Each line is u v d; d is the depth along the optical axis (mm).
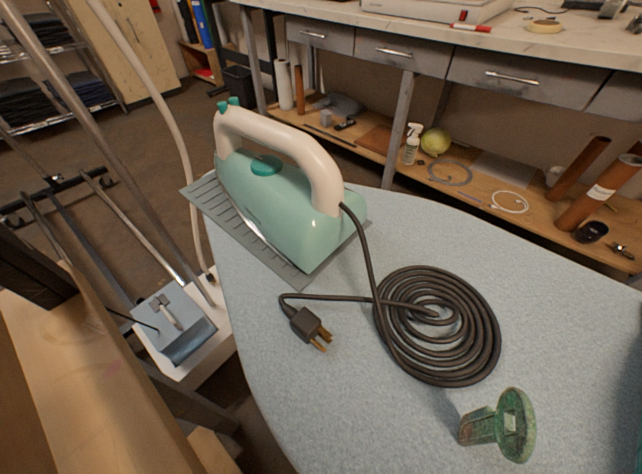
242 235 378
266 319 302
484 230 381
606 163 1444
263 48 2615
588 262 1380
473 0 999
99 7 454
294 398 251
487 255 353
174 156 2090
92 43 2199
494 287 322
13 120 2085
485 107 1656
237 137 370
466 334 286
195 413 647
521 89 978
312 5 1323
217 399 1013
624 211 1333
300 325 269
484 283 326
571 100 911
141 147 2184
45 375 250
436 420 238
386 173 1618
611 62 788
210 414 714
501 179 1515
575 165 1245
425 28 1033
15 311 292
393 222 394
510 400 174
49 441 219
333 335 289
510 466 218
